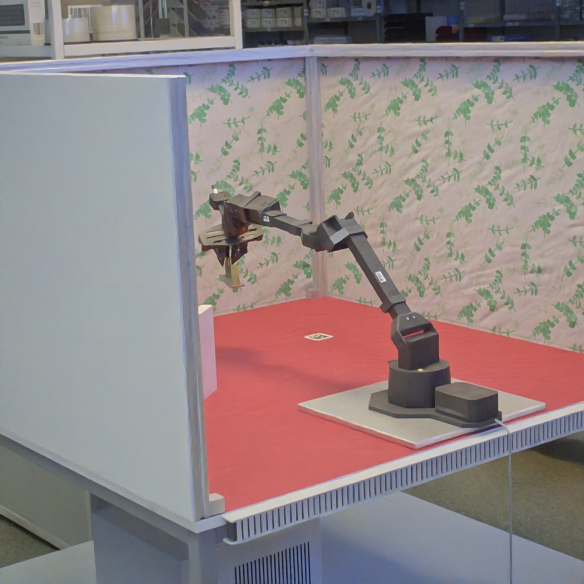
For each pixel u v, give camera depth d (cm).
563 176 302.6
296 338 331.5
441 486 432.3
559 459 453.4
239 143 356.8
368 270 269.4
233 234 301.0
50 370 245.8
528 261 315.3
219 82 350.2
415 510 350.9
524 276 317.1
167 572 266.3
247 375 299.2
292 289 374.8
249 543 271.5
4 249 253.7
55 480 382.1
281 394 283.1
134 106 207.3
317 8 1206.2
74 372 238.1
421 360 264.1
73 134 224.6
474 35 1086.0
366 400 271.4
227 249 314.9
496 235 322.4
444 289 340.1
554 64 299.6
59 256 235.8
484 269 327.4
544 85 302.9
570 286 306.0
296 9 1228.4
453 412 254.3
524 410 260.9
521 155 311.8
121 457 228.9
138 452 223.7
